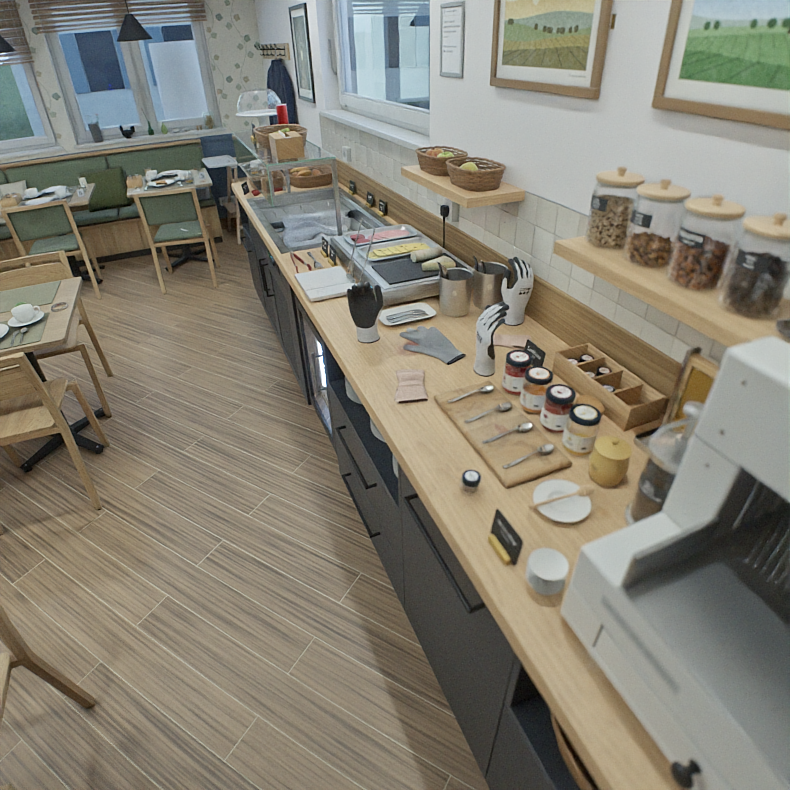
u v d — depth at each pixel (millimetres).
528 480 1133
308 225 2954
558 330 1642
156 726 1547
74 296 2434
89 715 1572
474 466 1183
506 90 1602
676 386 1167
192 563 2055
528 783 1024
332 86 3368
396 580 1741
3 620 1216
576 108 1347
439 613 1338
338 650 1746
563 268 1563
